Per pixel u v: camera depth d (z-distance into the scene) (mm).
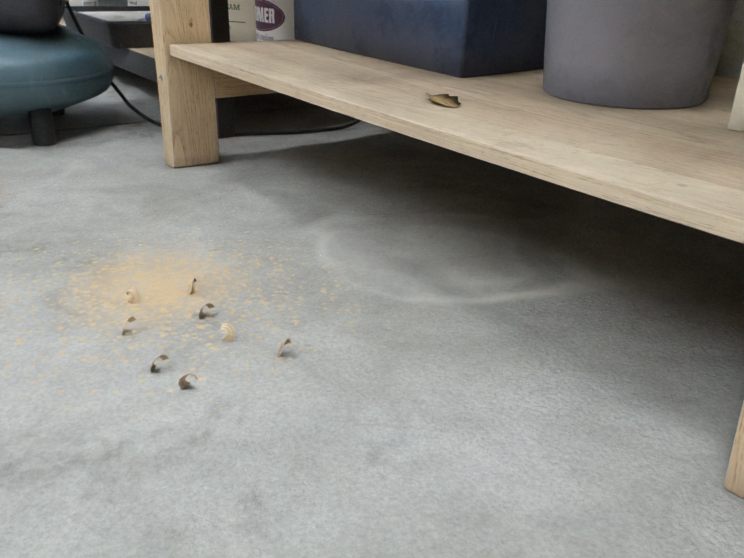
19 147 1453
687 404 726
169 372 743
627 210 1249
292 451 636
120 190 1247
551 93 997
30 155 1408
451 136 790
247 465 618
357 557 533
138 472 608
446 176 1395
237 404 696
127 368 748
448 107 913
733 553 555
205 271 963
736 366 796
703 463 646
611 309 907
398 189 1312
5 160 1372
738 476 604
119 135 1570
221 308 872
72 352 773
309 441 649
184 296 895
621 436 674
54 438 646
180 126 1351
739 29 1179
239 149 1512
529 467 629
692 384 759
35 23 1404
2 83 1362
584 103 954
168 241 1053
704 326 876
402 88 1017
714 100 997
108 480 599
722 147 767
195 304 877
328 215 1176
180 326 829
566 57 955
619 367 783
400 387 731
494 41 1122
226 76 1376
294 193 1269
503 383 745
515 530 563
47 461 619
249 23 1969
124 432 654
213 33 1503
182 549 536
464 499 590
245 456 629
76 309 858
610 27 902
